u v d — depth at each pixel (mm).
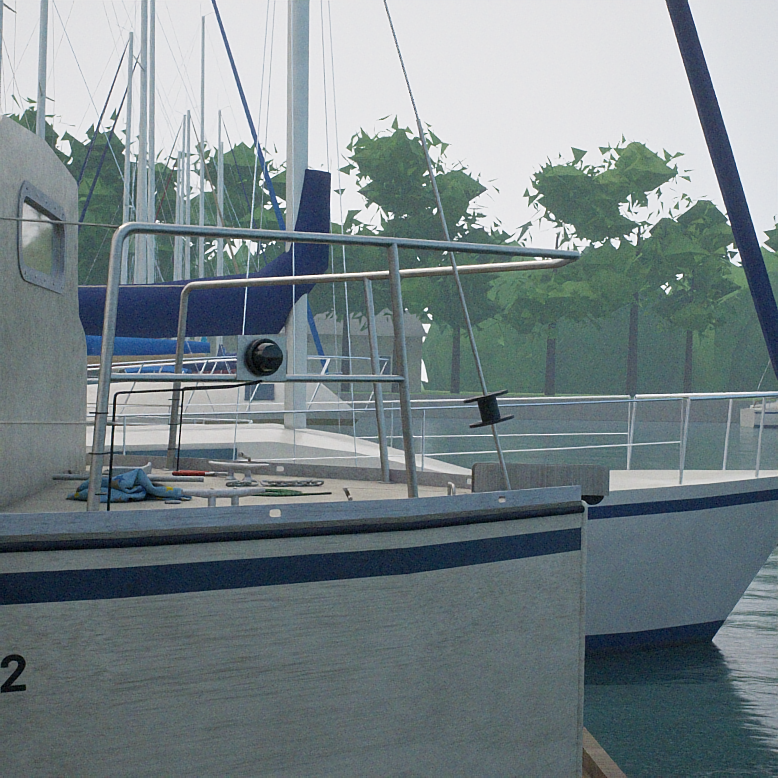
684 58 9807
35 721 2482
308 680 2807
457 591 3082
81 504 3072
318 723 2823
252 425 9914
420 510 2992
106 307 2580
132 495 3152
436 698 3035
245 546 2712
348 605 2862
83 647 2521
